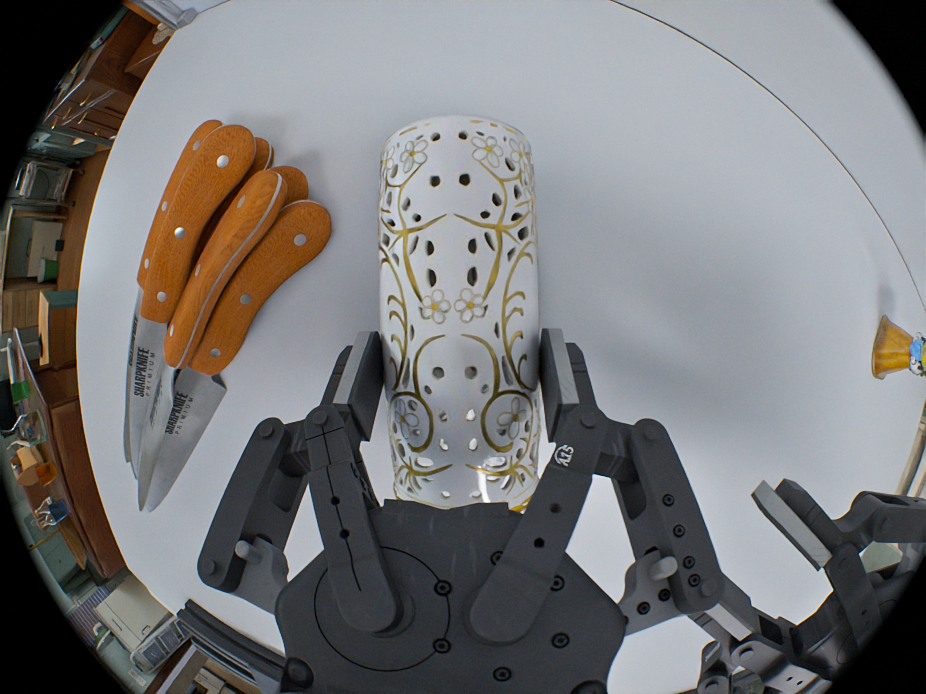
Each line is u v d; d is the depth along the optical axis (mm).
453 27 150
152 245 139
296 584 59
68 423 406
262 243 139
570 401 99
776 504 60
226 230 117
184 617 194
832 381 173
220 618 229
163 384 145
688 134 156
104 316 182
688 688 239
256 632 226
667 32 143
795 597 213
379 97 159
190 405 169
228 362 166
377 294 174
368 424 115
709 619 64
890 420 177
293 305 176
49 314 599
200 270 123
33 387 304
